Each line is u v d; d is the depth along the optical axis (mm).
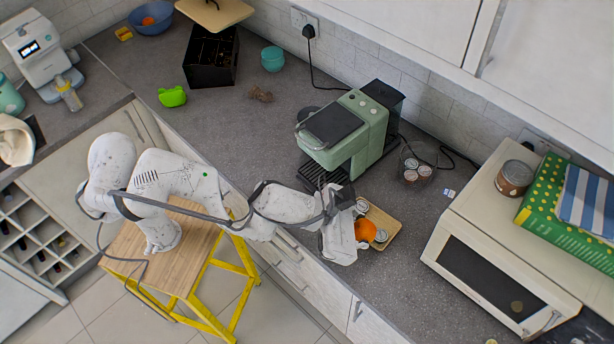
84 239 1791
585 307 691
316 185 1140
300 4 906
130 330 1816
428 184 1188
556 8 496
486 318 936
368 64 1321
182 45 1687
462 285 945
